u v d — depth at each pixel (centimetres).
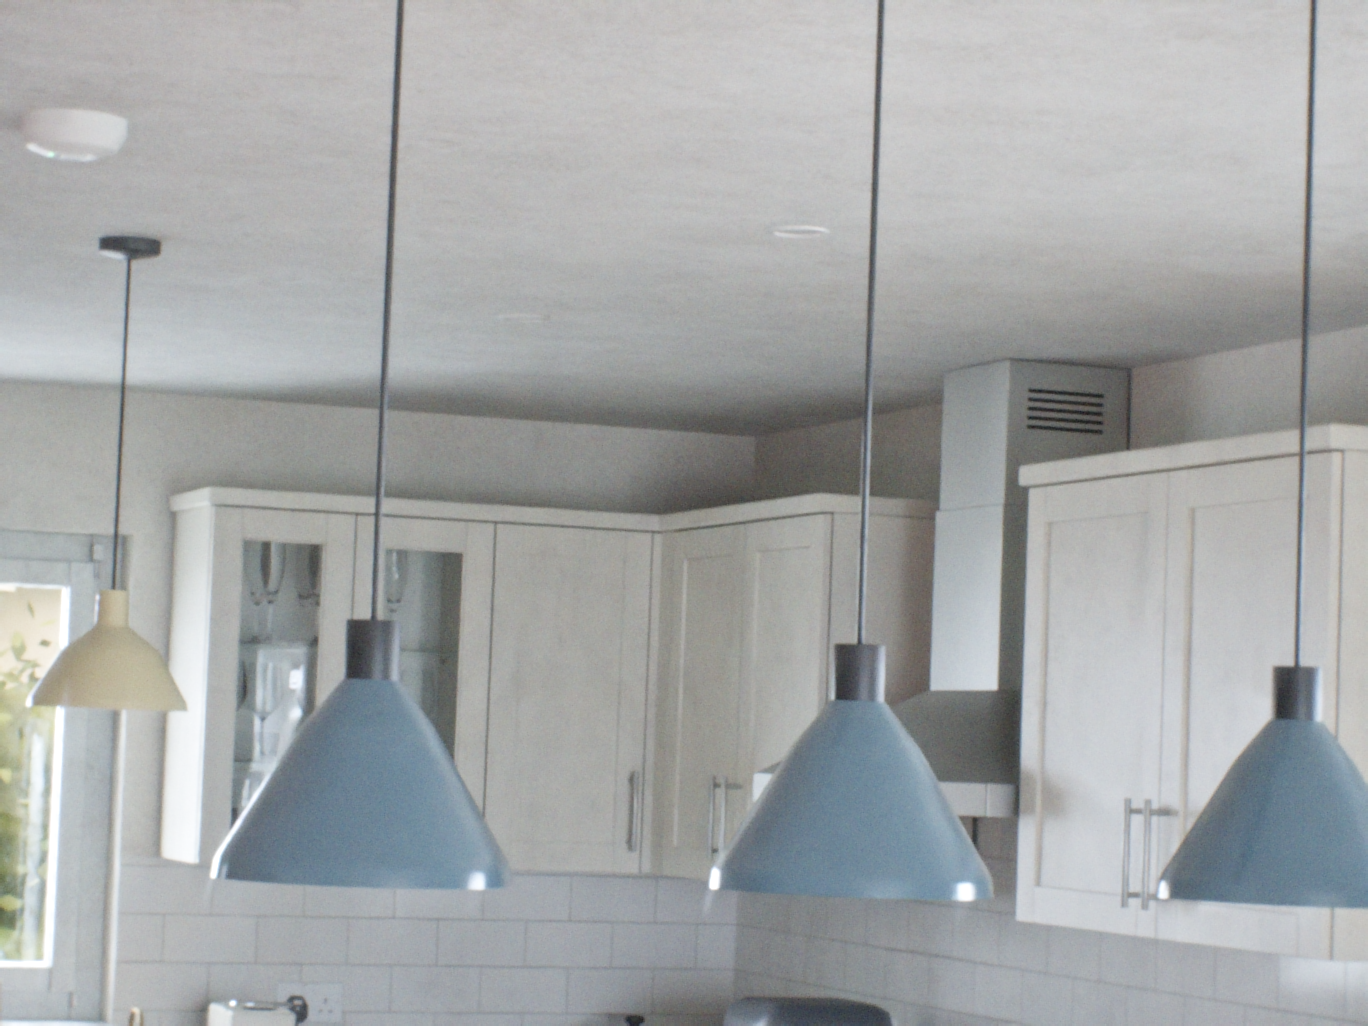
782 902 752.4
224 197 463.0
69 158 407.0
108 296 573.5
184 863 731.5
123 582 739.1
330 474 748.1
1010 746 591.4
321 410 748.1
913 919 691.0
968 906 668.6
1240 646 515.1
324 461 747.7
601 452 770.9
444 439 757.8
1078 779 559.7
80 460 728.5
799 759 272.3
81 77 381.4
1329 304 527.8
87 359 672.7
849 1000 676.5
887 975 700.7
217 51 364.0
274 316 592.5
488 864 255.8
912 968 690.1
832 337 592.8
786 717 671.7
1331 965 548.4
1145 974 603.2
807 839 266.9
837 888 264.2
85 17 349.1
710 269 514.7
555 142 411.3
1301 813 282.7
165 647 733.1
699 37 347.7
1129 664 546.3
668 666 729.5
